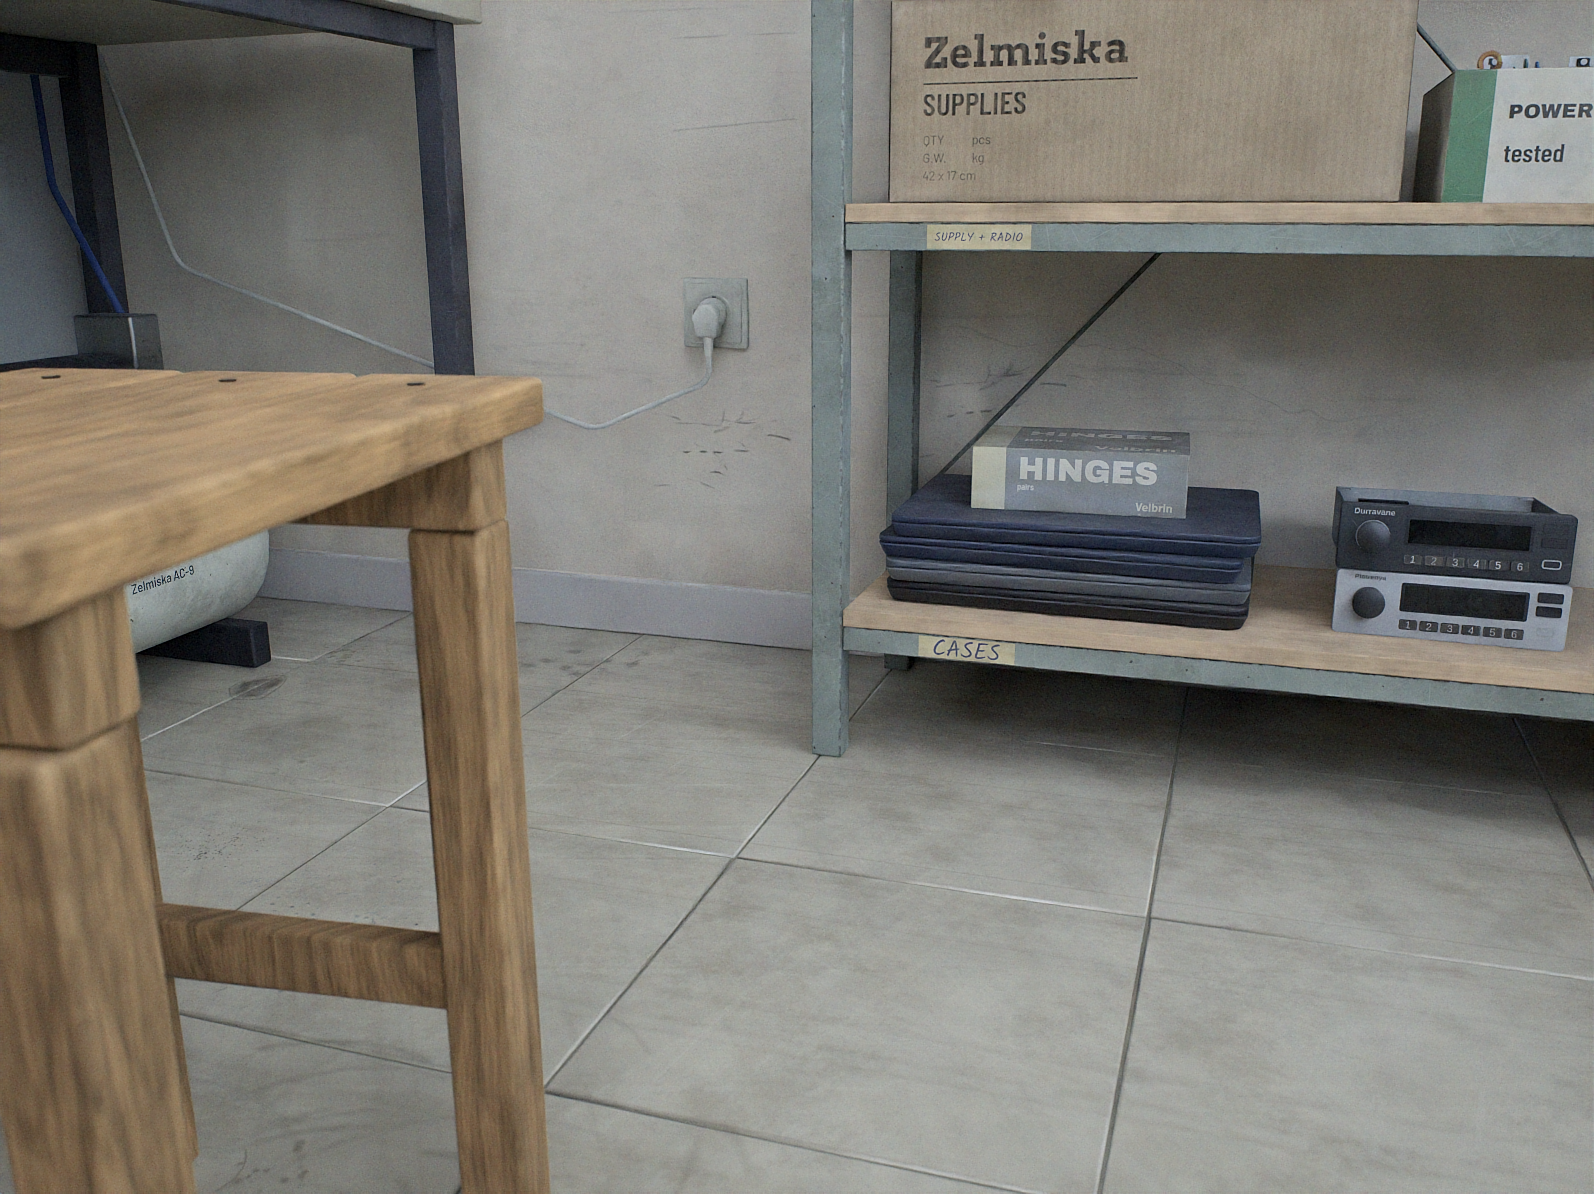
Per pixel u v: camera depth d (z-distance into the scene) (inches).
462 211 63.08
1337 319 55.58
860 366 62.23
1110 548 49.31
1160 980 37.60
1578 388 53.50
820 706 52.73
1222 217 43.96
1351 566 47.81
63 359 56.01
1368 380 55.80
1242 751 53.60
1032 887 42.84
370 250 68.48
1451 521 46.54
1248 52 43.16
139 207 72.10
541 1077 28.00
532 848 45.58
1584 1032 35.03
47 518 13.38
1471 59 51.80
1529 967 38.12
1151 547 48.81
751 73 60.39
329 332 70.42
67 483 15.13
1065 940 39.73
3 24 60.07
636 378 65.78
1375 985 37.27
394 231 67.80
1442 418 55.30
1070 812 48.20
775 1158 30.56
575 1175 30.00
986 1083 33.19
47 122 69.77
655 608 68.08
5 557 12.46
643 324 64.97
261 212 69.88
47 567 12.95
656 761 52.81
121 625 14.67
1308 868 44.00
